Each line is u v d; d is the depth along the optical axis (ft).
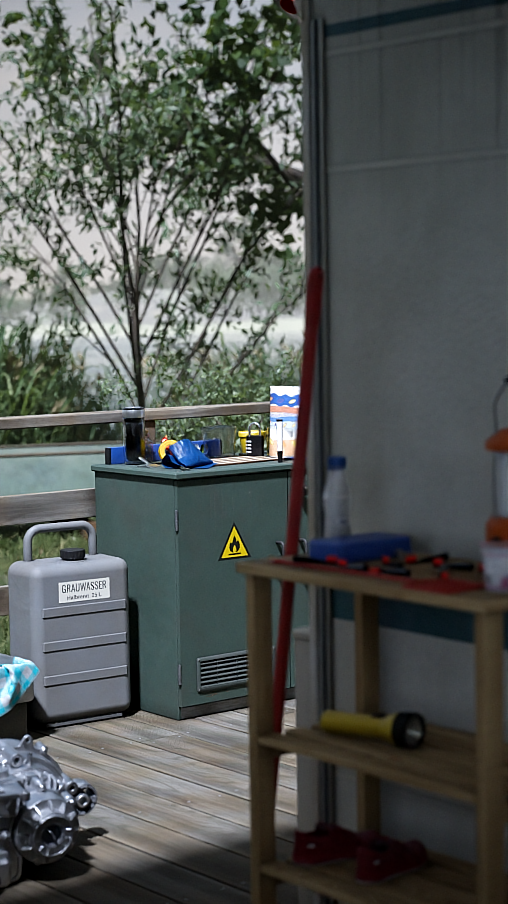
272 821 10.160
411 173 10.236
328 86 10.737
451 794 8.883
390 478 10.526
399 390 10.422
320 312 10.056
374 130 10.451
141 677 18.343
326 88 10.752
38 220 54.528
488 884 8.733
